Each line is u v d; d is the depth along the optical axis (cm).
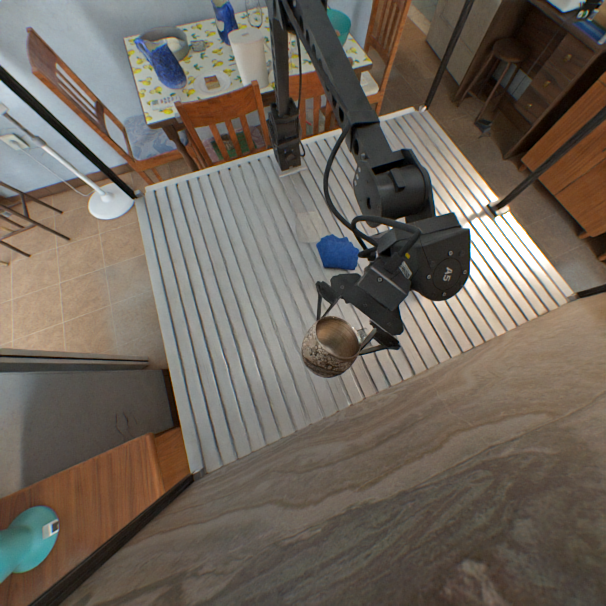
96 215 176.2
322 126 144.1
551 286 71.2
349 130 26.6
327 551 16.8
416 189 24.1
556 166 167.8
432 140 90.2
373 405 50.7
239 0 134.4
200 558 22.7
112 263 166.0
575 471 14.5
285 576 16.2
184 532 29.8
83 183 186.2
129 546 33.0
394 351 64.6
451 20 220.1
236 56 100.8
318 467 31.6
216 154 135.9
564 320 51.4
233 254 73.6
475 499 15.7
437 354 64.4
